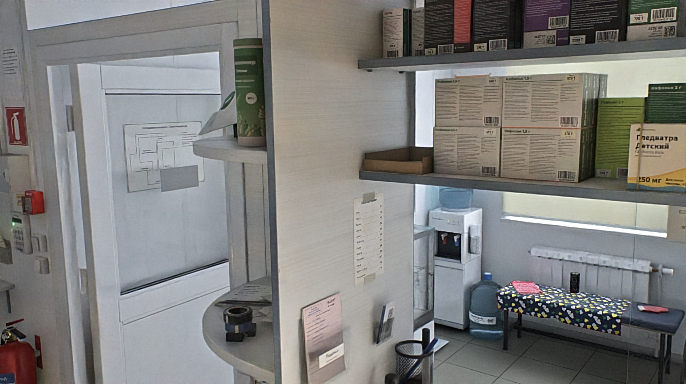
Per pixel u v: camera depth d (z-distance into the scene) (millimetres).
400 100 1213
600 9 857
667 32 818
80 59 1977
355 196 1113
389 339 1254
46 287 2353
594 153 975
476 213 4668
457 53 962
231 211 1624
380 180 1086
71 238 2254
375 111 1143
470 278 4675
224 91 1579
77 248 2388
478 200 4838
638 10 837
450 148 1035
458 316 4642
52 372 2415
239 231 1614
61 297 2275
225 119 1229
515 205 4634
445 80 1029
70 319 2261
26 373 2358
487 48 965
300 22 952
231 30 1531
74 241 2264
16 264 2487
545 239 4545
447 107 1033
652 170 823
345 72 1057
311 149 999
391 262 1236
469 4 974
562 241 4468
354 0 1061
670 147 807
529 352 4285
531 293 4200
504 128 972
